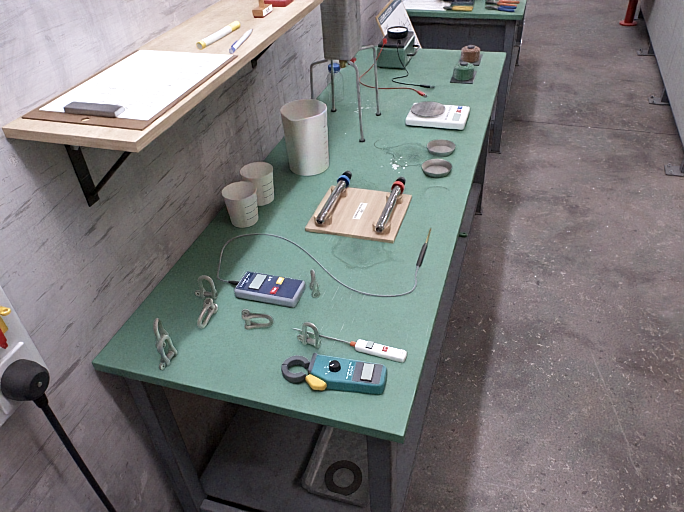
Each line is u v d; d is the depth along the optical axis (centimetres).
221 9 138.3
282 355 115.5
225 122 157.0
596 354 214.2
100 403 123.4
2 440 99.3
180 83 99.8
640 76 419.8
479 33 307.6
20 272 97.7
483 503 171.1
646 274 248.1
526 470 178.8
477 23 300.3
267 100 180.2
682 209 284.8
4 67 88.9
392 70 237.1
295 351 116.2
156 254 135.1
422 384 185.1
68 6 99.1
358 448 167.4
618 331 222.8
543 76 429.7
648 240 266.7
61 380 111.0
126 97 96.0
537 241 270.6
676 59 355.6
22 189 95.5
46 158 99.4
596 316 229.8
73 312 111.4
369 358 113.7
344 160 178.4
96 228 114.1
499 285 247.5
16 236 95.8
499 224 283.1
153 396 126.6
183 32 124.9
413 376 109.5
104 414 125.3
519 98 400.6
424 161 175.2
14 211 94.7
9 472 101.9
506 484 175.5
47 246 102.6
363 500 150.4
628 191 300.2
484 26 304.6
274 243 145.9
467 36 310.4
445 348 220.6
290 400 106.6
